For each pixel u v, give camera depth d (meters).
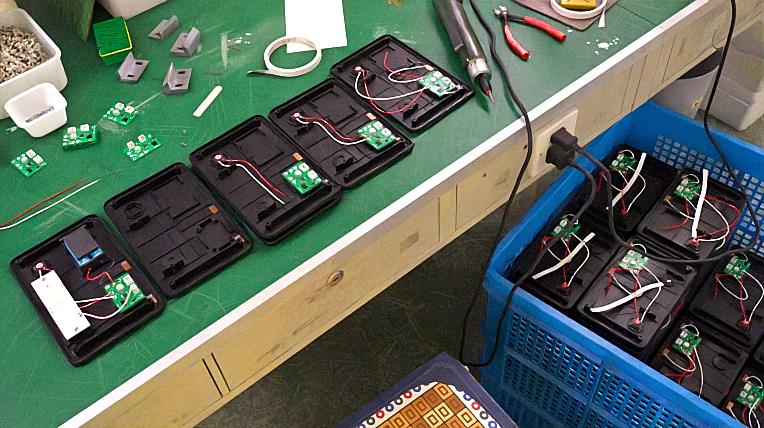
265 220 0.905
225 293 0.861
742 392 1.243
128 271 0.887
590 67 1.067
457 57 1.102
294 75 1.098
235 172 0.960
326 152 0.991
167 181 0.972
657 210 1.294
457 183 0.976
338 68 1.087
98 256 0.885
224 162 0.969
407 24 1.160
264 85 1.091
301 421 1.550
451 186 0.971
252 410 1.573
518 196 1.897
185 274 0.866
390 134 0.995
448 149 0.983
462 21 1.095
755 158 1.298
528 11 1.160
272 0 1.226
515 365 1.434
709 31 1.228
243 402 1.586
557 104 1.026
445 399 1.041
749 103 1.913
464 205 1.034
